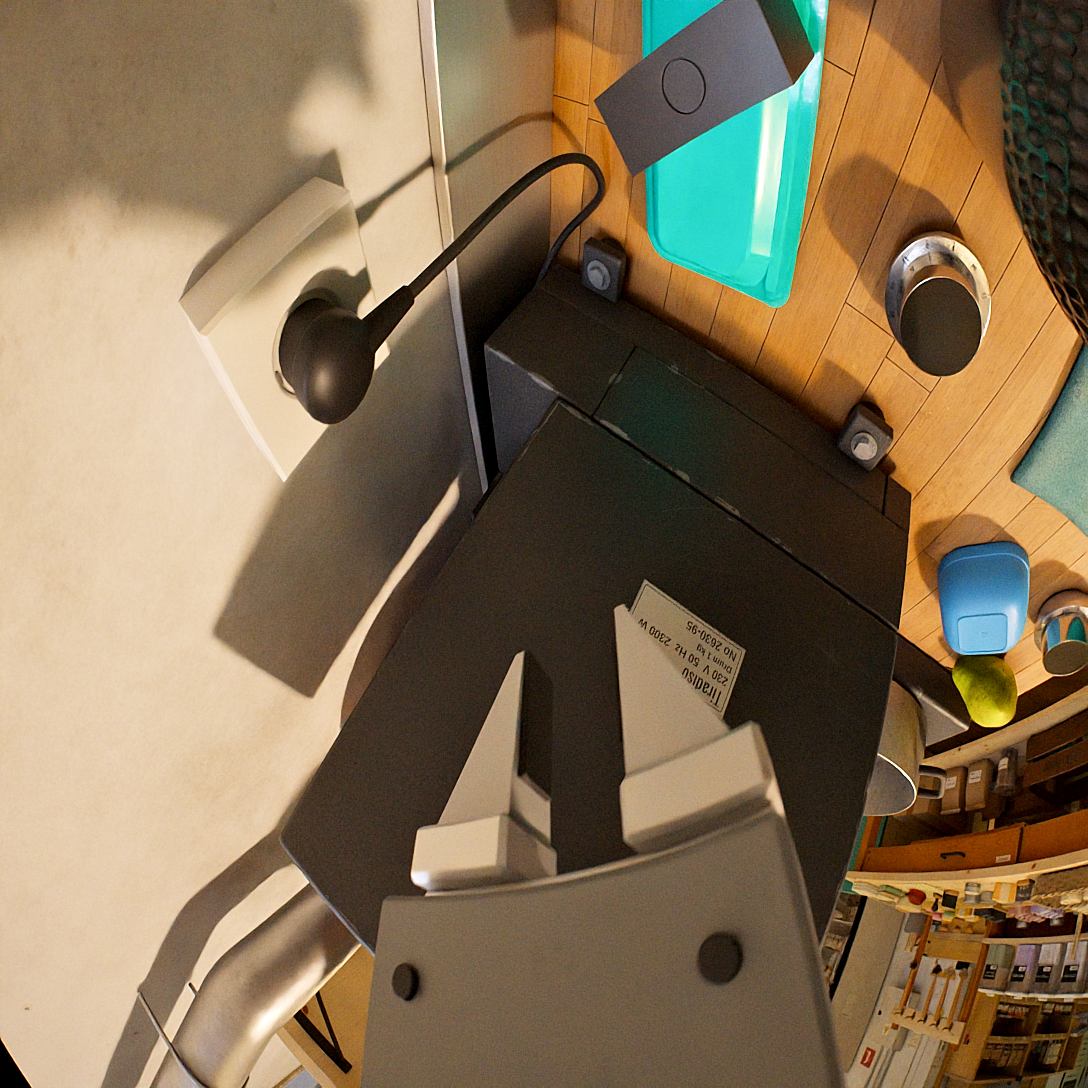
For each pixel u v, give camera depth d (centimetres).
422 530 40.8
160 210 10.8
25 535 7.5
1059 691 109.5
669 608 24.5
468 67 21.4
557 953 5.1
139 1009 11.5
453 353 35.0
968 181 17.0
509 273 35.2
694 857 5.3
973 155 16.0
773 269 27.3
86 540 10.9
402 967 5.4
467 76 21.7
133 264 10.4
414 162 23.0
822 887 17.3
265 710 26.3
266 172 14.9
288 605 26.3
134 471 13.0
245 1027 15.8
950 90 14.3
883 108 18.2
